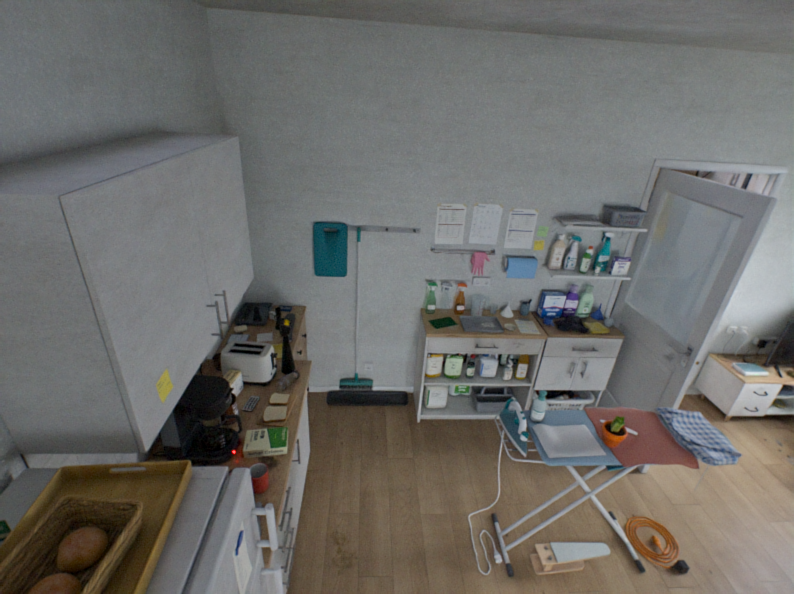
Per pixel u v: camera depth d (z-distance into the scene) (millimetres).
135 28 1620
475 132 2697
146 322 1131
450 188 2855
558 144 2764
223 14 2326
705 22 1826
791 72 2647
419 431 3245
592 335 3047
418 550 2403
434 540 2462
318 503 2635
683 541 2551
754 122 2776
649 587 2295
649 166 2870
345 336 3356
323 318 3266
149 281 1142
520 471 2955
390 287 3177
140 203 1086
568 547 2352
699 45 2484
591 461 1924
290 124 2607
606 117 2704
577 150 2790
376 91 2552
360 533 2473
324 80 2507
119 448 1133
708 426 2170
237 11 2324
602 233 2983
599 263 2973
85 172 1022
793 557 2500
